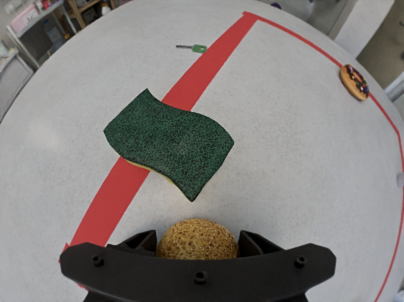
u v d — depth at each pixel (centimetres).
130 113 13.7
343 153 14.7
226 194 13.6
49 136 16.1
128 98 17.6
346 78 18.1
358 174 13.4
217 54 20.4
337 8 25.4
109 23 27.2
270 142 15.4
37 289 7.8
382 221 9.6
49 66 22.7
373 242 8.7
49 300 7.5
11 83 34.3
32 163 14.7
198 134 12.8
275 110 16.8
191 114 13.6
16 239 10.3
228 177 14.2
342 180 13.3
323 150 14.9
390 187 11.5
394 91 43.9
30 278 8.3
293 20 30.1
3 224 10.7
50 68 22.3
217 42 21.7
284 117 16.5
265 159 14.7
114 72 19.6
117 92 18.1
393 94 46.7
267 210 12.9
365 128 16.2
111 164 14.7
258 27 25.0
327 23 37.2
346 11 19.3
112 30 25.2
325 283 8.6
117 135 12.9
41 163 14.7
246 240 9.0
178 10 27.7
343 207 12.1
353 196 12.4
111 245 5.4
